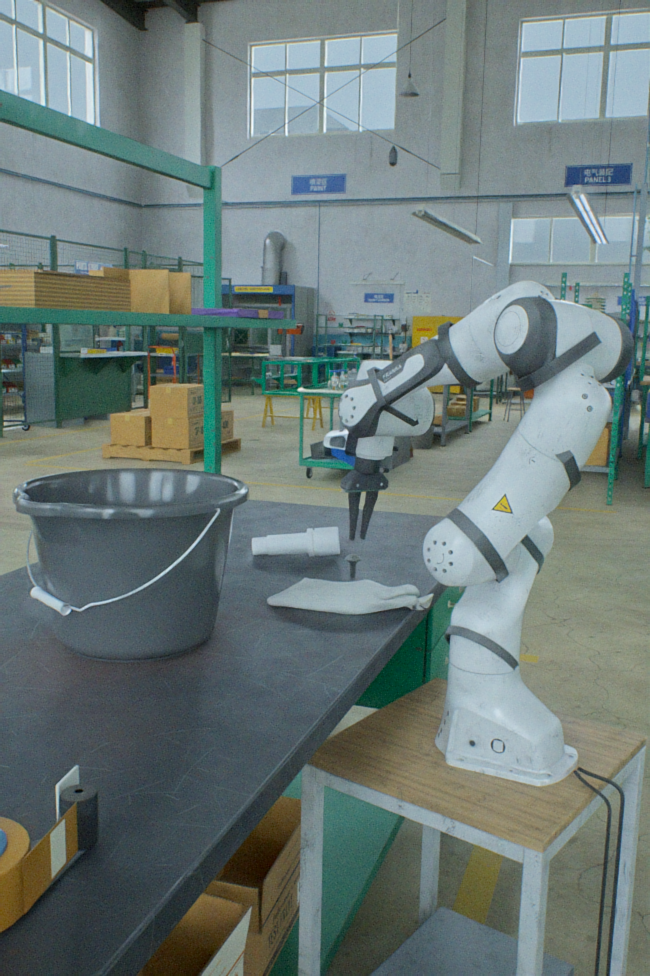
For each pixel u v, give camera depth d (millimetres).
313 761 1422
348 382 8319
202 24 20534
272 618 1537
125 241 21344
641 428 9897
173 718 1137
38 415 11883
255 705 1182
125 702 1183
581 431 1253
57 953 709
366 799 1368
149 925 753
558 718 1433
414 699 1651
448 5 18627
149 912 761
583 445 1266
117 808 923
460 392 19654
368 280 19680
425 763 1407
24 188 17813
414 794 1313
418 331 19641
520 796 1313
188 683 1250
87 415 12331
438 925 1686
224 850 888
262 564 1886
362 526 1787
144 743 1068
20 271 1452
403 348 19702
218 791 961
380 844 2094
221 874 1952
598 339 1270
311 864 1453
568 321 1253
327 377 14358
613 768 1404
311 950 1479
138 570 1259
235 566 1866
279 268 20640
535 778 1349
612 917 1384
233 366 21356
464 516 1328
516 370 1275
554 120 18652
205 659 1341
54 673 1275
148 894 785
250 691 1227
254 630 1474
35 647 1376
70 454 9420
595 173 18438
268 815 1914
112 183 20653
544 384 1275
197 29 20470
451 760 1402
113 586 1263
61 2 18439
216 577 1359
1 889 718
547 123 18693
